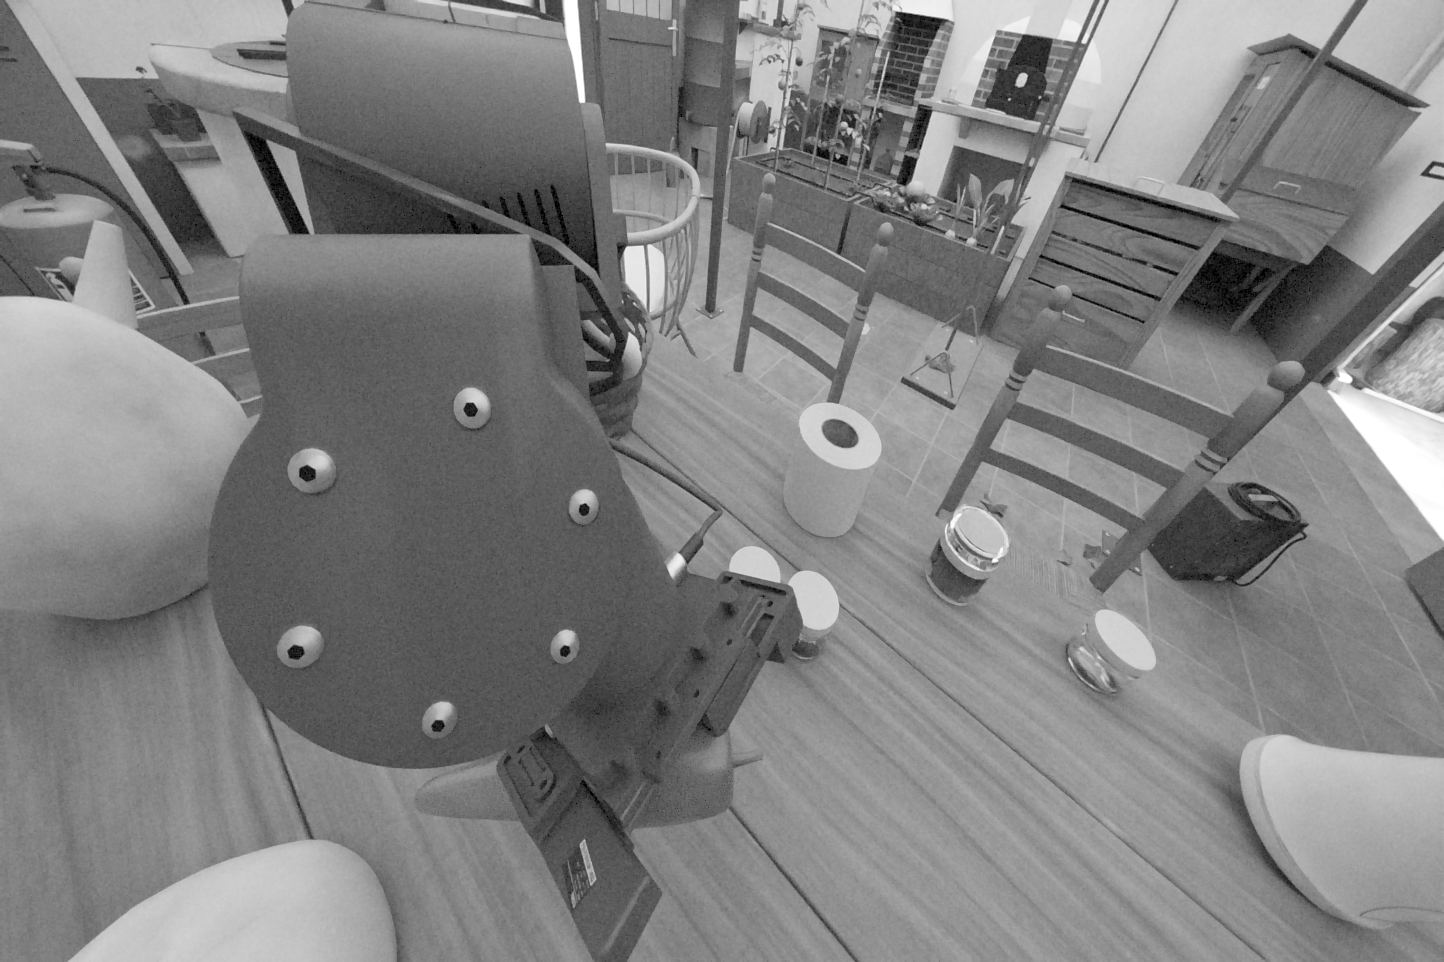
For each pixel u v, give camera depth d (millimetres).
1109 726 416
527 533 66
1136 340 2425
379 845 293
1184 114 4050
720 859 312
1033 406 884
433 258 58
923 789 359
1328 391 3055
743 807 334
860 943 292
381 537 59
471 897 282
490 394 61
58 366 287
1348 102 2886
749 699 388
